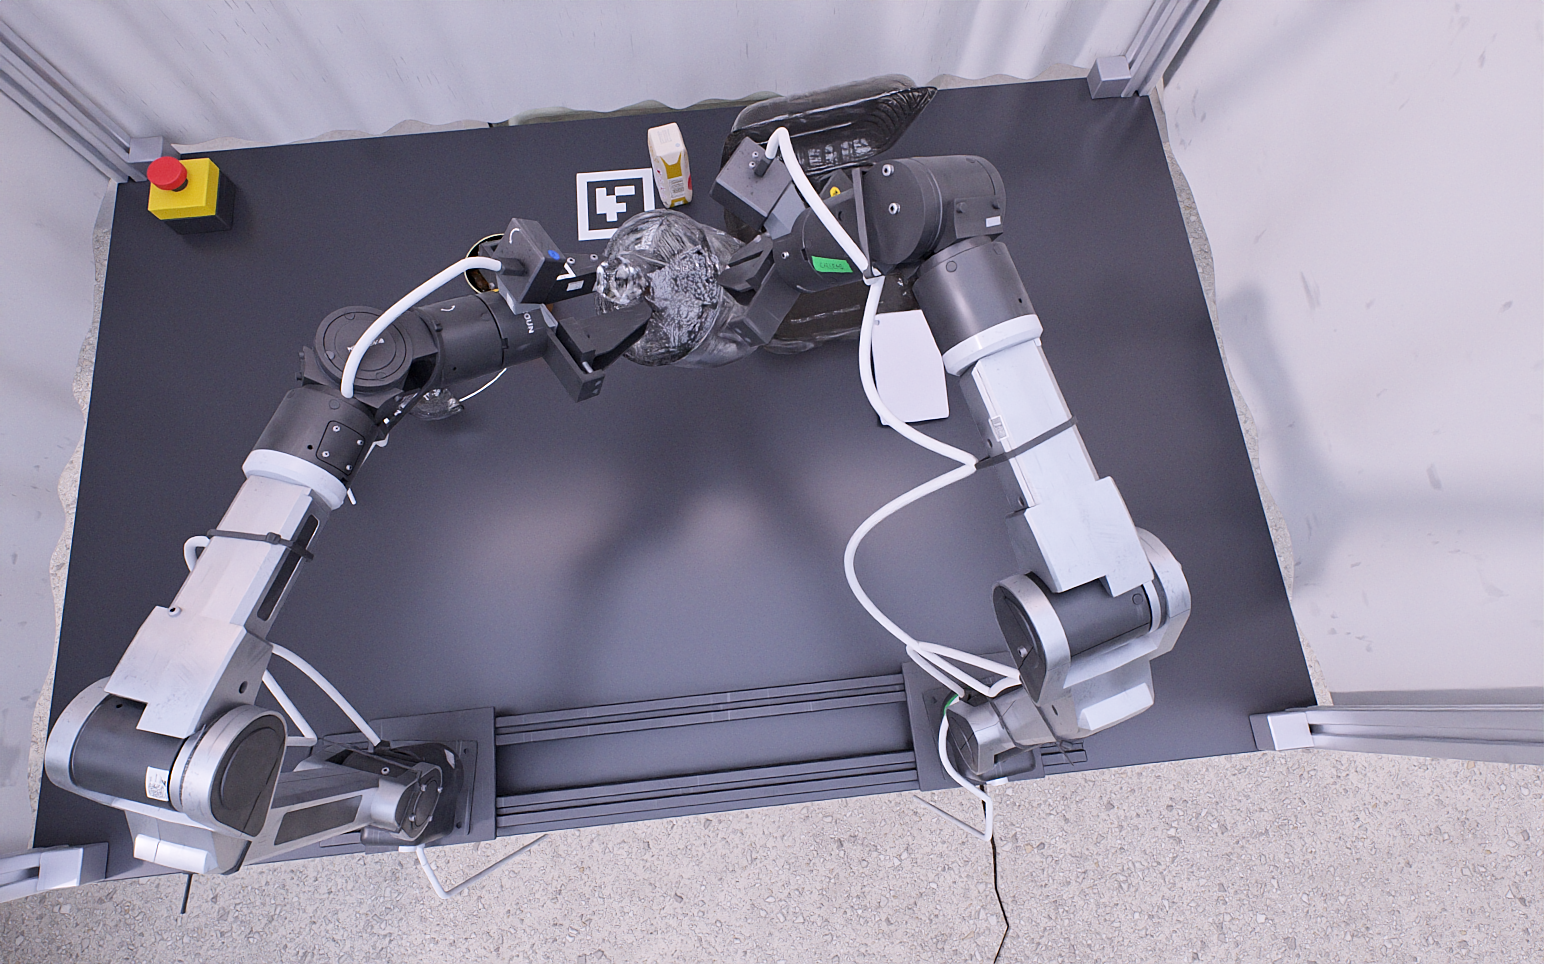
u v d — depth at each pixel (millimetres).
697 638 900
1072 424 455
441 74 1005
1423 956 1608
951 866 1647
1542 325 611
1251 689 889
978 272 451
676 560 924
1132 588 445
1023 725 596
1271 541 934
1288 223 877
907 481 950
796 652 897
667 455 957
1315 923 1623
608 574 919
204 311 1004
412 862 1644
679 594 913
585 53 991
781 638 901
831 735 873
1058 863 1650
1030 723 578
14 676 847
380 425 560
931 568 923
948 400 978
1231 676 892
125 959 1594
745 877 1640
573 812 823
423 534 930
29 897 1622
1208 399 980
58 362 959
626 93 1069
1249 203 952
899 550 928
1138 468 956
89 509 936
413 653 894
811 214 542
